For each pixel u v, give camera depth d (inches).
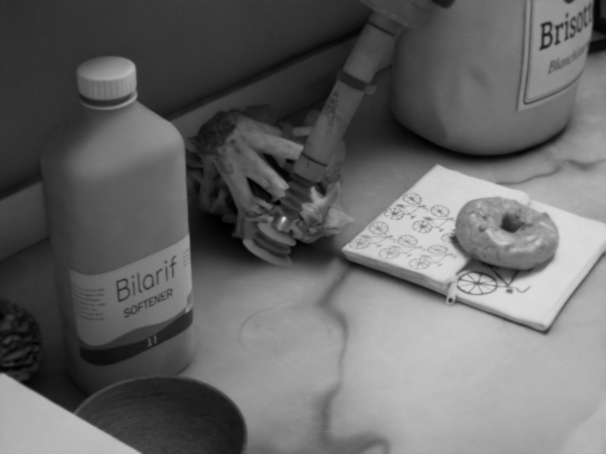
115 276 28.49
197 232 38.67
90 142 26.77
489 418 30.55
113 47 37.96
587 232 38.28
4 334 30.11
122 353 29.90
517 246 35.59
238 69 43.74
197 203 38.87
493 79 41.29
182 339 31.39
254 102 44.40
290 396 31.26
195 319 34.31
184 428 28.80
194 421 28.75
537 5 40.48
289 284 36.04
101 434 22.76
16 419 23.07
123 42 38.25
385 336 33.73
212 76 42.67
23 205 36.63
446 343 33.47
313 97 47.47
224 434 28.12
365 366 32.47
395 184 41.83
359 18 48.96
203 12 40.88
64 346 32.99
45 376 31.75
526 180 42.30
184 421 28.84
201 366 32.34
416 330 34.02
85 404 27.71
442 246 37.13
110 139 26.91
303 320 34.37
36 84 35.85
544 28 41.10
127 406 28.68
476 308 35.05
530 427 30.23
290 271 36.69
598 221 39.77
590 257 36.91
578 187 41.91
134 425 28.72
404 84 44.06
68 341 30.47
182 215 29.38
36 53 35.35
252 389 31.49
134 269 28.82
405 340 33.58
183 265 30.15
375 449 29.43
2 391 23.84
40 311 34.48
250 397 31.19
